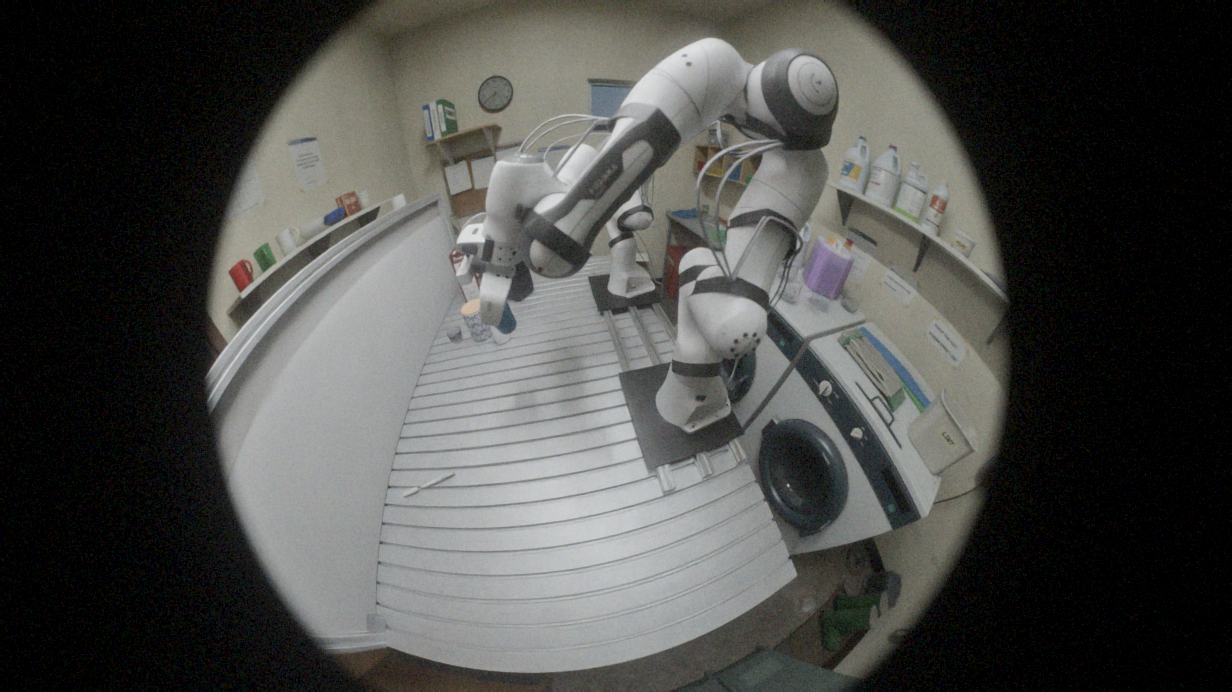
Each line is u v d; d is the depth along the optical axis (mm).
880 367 465
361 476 350
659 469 499
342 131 483
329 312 329
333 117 375
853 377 508
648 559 380
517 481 505
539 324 937
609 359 790
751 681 278
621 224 813
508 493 480
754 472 995
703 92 171
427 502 431
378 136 797
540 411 649
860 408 444
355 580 190
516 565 363
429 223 852
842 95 466
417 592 272
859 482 417
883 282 680
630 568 369
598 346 835
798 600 607
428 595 276
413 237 728
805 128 139
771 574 310
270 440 125
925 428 261
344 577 168
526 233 262
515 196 281
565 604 313
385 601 218
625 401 672
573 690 431
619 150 206
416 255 759
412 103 923
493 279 380
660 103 185
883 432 359
